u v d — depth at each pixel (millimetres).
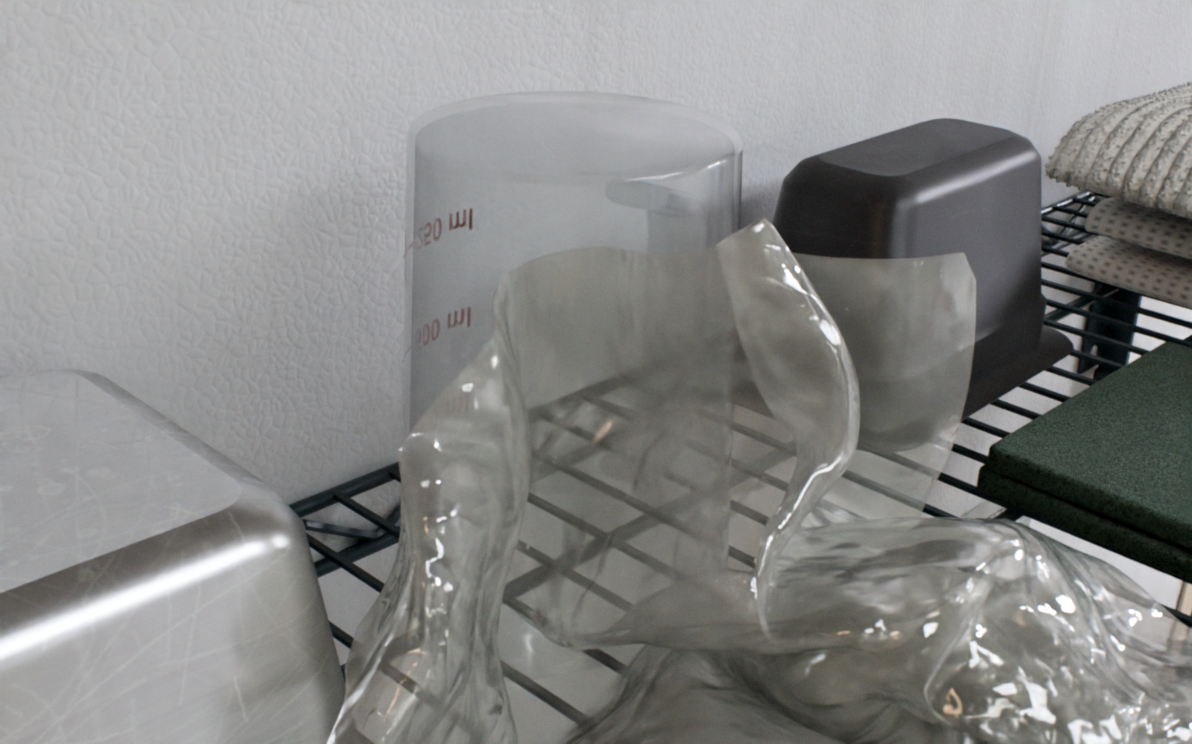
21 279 403
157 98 415
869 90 683
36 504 297
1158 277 707
